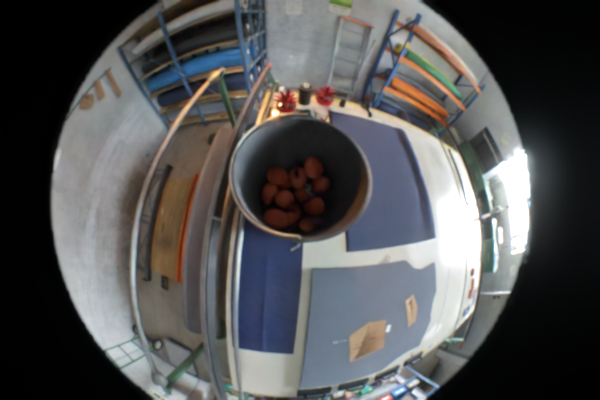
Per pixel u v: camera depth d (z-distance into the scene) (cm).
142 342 15.0
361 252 47.8
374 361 28.7
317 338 35.1
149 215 128.2
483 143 75.1
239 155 28.3
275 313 39.9
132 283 24.1
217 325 67.8
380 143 65.0
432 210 54.8
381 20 53.1
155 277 105.4
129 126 86.9
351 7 49.3
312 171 41.9
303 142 39.7
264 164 42.4
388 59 113.8
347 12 59.7
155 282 103.3
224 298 109.1
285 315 39.8
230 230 130.6
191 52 68.2
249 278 43.5
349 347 33.1
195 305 58.8
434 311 36.0
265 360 32.2
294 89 208.4
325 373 28.2
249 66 103.1
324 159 42.5
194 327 52.6
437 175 63.3
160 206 127.8
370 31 75.5
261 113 67.7
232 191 24.1
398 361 27.2
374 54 115.4
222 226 90.8
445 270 43.7
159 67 66.5
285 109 62.2
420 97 120.8
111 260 69.5
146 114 109.0
